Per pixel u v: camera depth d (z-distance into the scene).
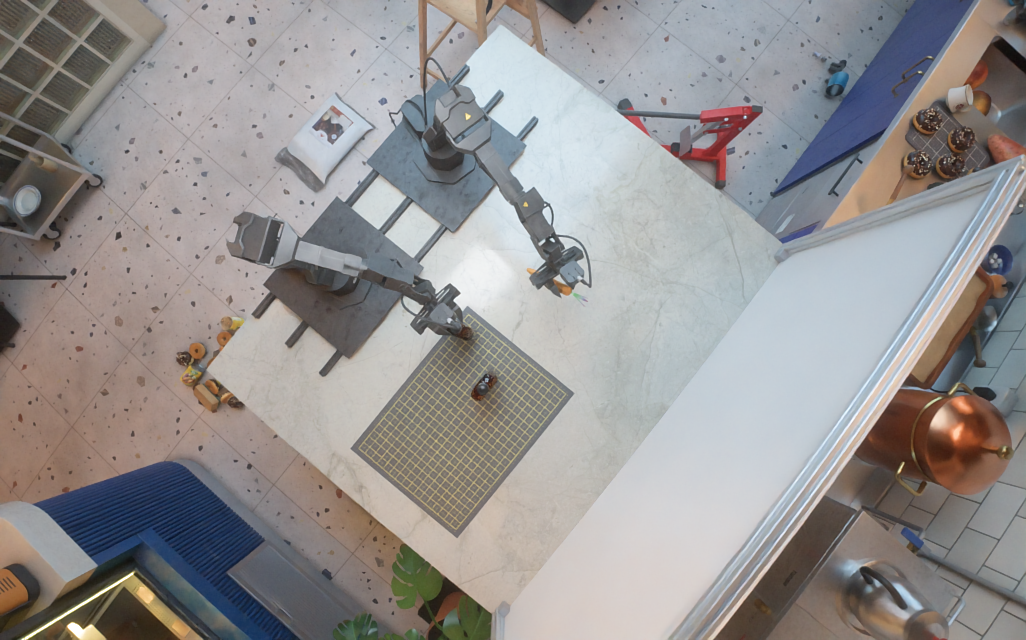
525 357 1.191
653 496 0.931
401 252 1.183
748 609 0.840
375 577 2.029
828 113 2.172
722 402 0.957
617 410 1.185
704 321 1.200
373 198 1.219
